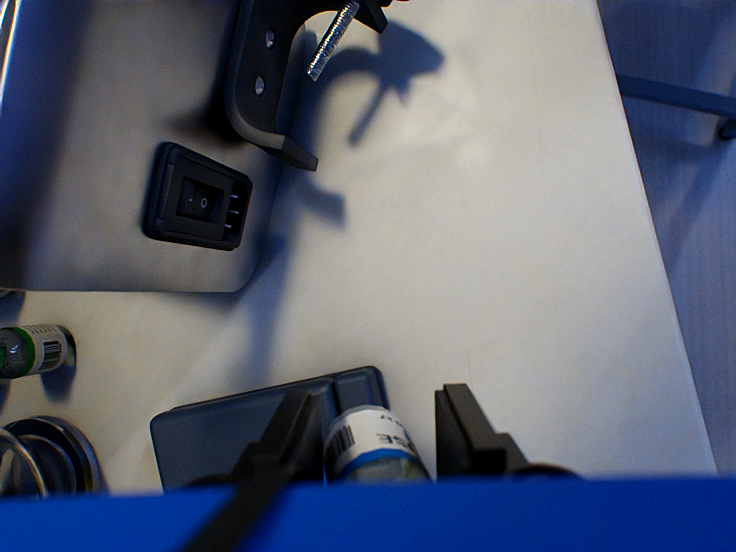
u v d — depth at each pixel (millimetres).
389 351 222
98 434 255
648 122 1021
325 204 228
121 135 140
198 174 168
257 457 84
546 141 207
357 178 224
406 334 221
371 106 223
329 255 228
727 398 997
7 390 266
